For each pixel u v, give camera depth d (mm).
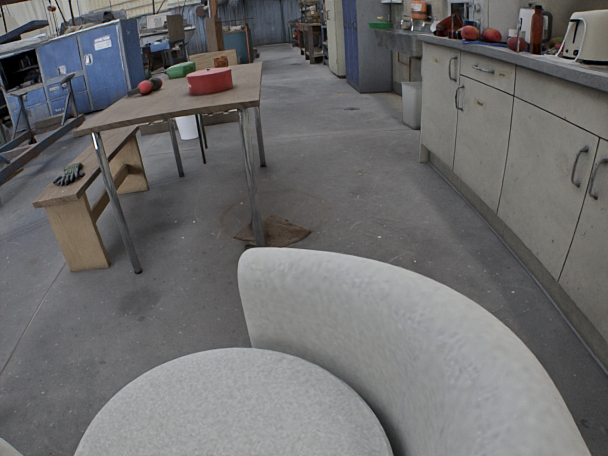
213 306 1496
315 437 546
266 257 717
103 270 1758
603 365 1003
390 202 2126
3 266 1850
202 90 1500
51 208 1566
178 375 673
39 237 2114
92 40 5031
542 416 285
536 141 1244
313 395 621
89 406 1078
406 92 3198
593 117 910
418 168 2515
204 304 1510
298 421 574
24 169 3504
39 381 1155
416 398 496
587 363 1036
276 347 781
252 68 2137
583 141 977
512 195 1480
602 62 1078
